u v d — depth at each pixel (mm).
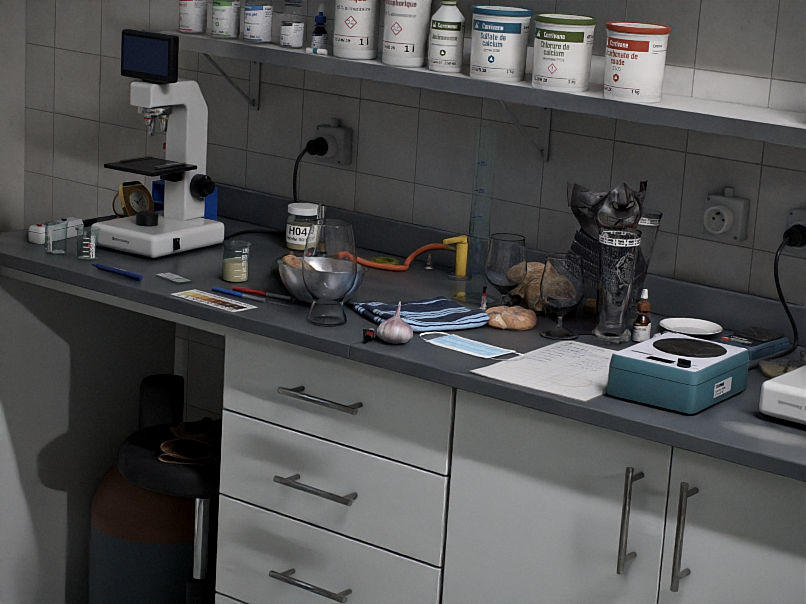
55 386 3964
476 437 3047
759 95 3292
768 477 2735
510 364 3060
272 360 3294
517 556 3033
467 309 3350
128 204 3929
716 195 3343
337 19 3614
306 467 3283
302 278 3316
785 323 3306
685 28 3360
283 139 3975
